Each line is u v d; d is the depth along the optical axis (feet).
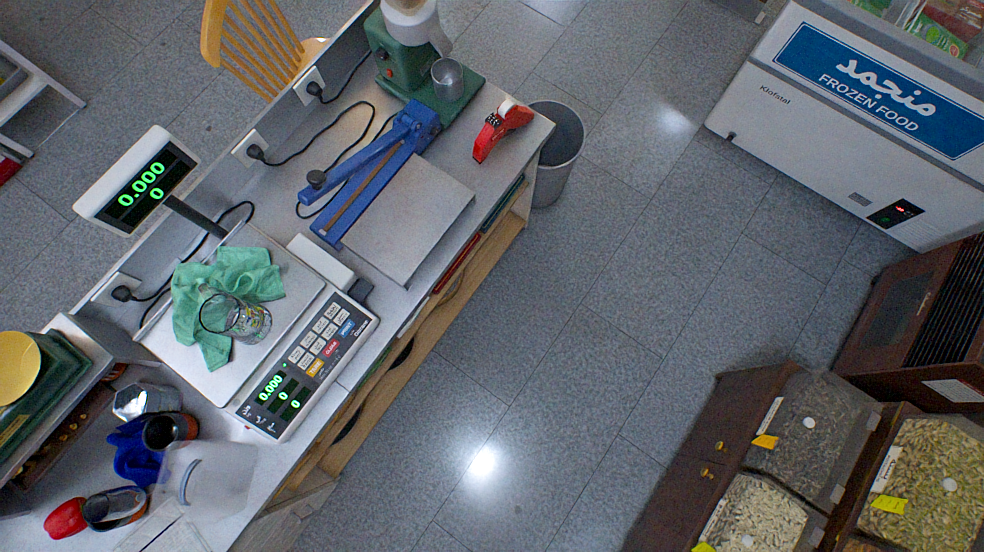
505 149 4.658
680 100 8.104
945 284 5.673
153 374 4.106
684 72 8.246
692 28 8.480
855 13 5.149
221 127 7.974
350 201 4.286
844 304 7.196
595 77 8.220
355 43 4.725
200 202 4.235
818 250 7.415
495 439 6.702
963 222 6.321
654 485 6.547
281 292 3.857
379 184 4.341
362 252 4.163
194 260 4.369
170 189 3.212
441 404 6.823
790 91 6.296
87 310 3.892
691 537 4.725
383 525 6.420
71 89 8.163
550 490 6.532
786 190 7.675
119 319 4.229
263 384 3.789
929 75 5.149
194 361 3.720
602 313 7.161
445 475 6.581
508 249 7.422
